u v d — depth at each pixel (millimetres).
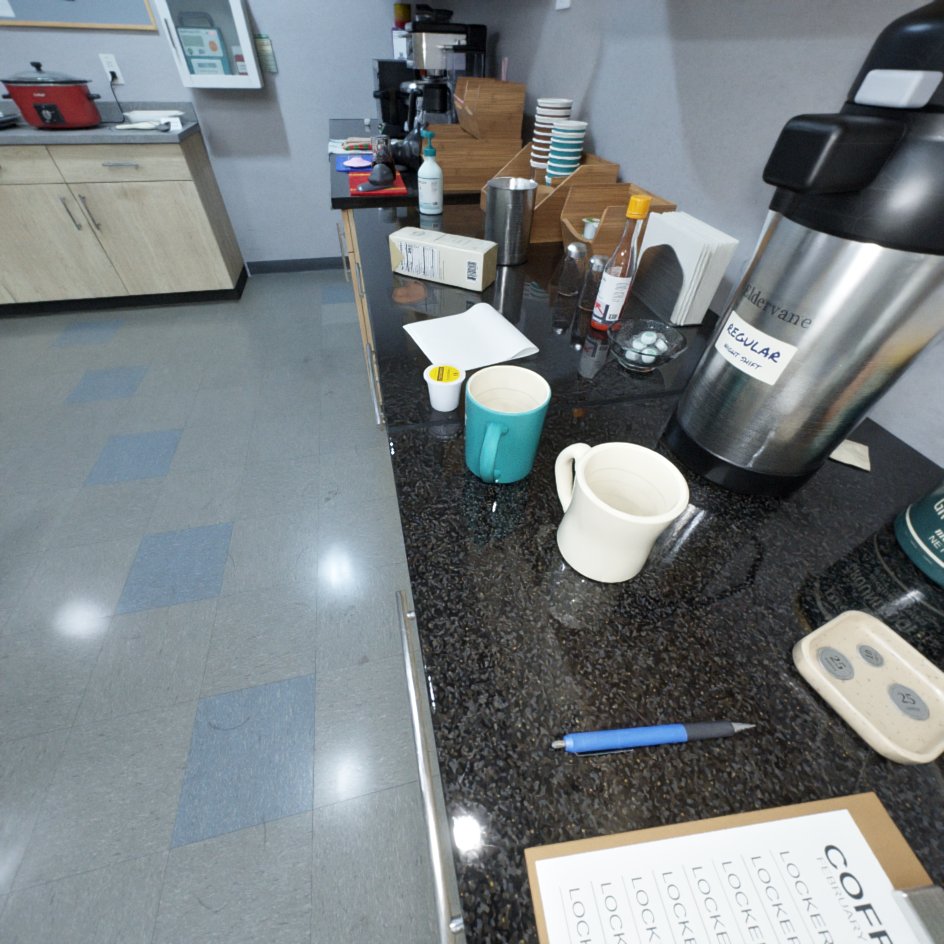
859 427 511
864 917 216
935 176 238
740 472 409
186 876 862
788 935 211
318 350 2362
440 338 645
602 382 570
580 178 905
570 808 248
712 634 324
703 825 241
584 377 578
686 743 272
